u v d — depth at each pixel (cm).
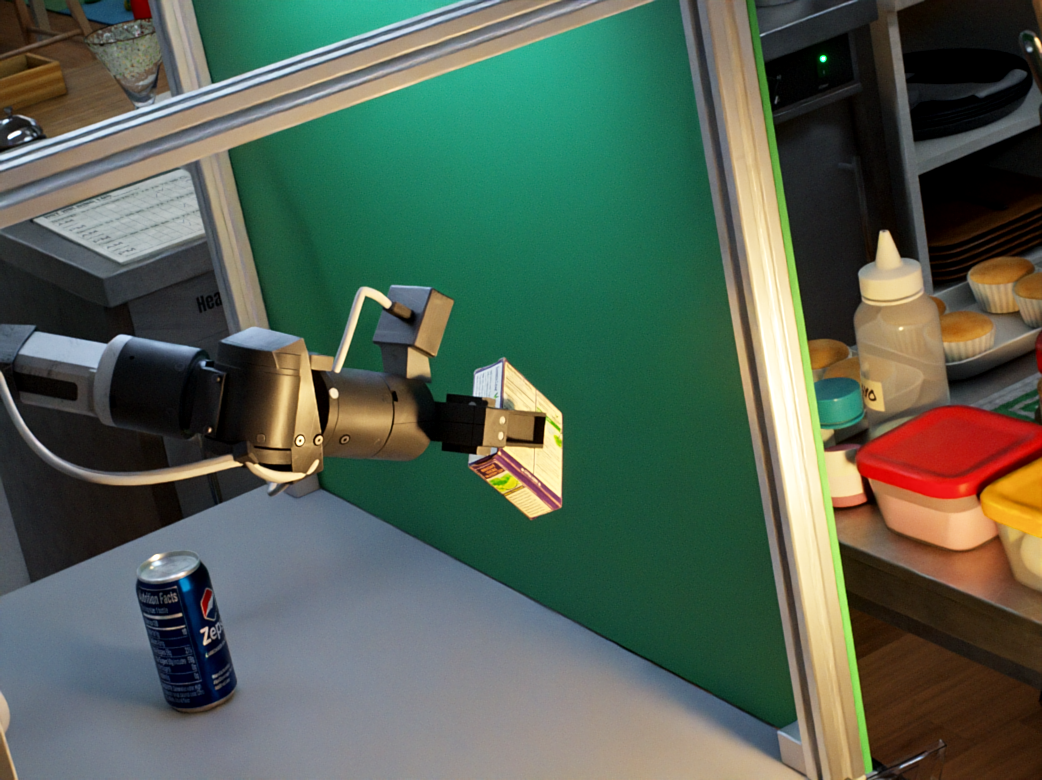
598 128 173.8
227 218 231.0
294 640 210.3
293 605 216.5
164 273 295.7
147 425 156.4
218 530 234.2
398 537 225.4
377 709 196.6
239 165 227.9
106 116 361.7
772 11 346.7
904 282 196.9
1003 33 393.9
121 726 201.9
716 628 185.1
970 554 188.4
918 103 382.1
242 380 153.9
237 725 198.4
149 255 295.6
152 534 236.2
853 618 370.7
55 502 337.7
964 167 403.8
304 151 215.2
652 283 175.2
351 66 140.0
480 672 199.1
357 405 158.9
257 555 227.5
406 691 198.5
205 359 157.3
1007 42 393.9
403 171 201.0
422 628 208.0
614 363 183.7
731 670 185.5
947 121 369.5
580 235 181.1
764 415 164.7
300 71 138.4
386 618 210.9
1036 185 390.6
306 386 155.9
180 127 135.2
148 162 134.6
